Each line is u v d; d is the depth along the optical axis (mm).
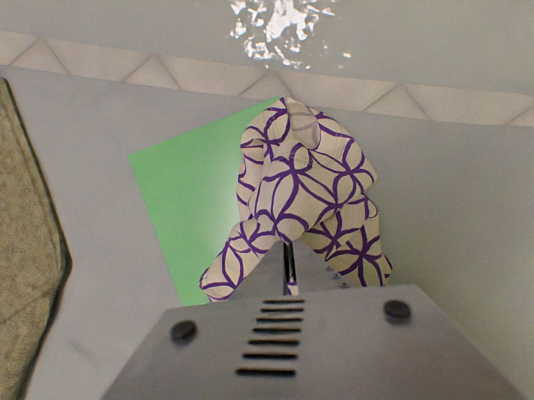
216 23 290
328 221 233
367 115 278
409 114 274
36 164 312
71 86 310
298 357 58
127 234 311
